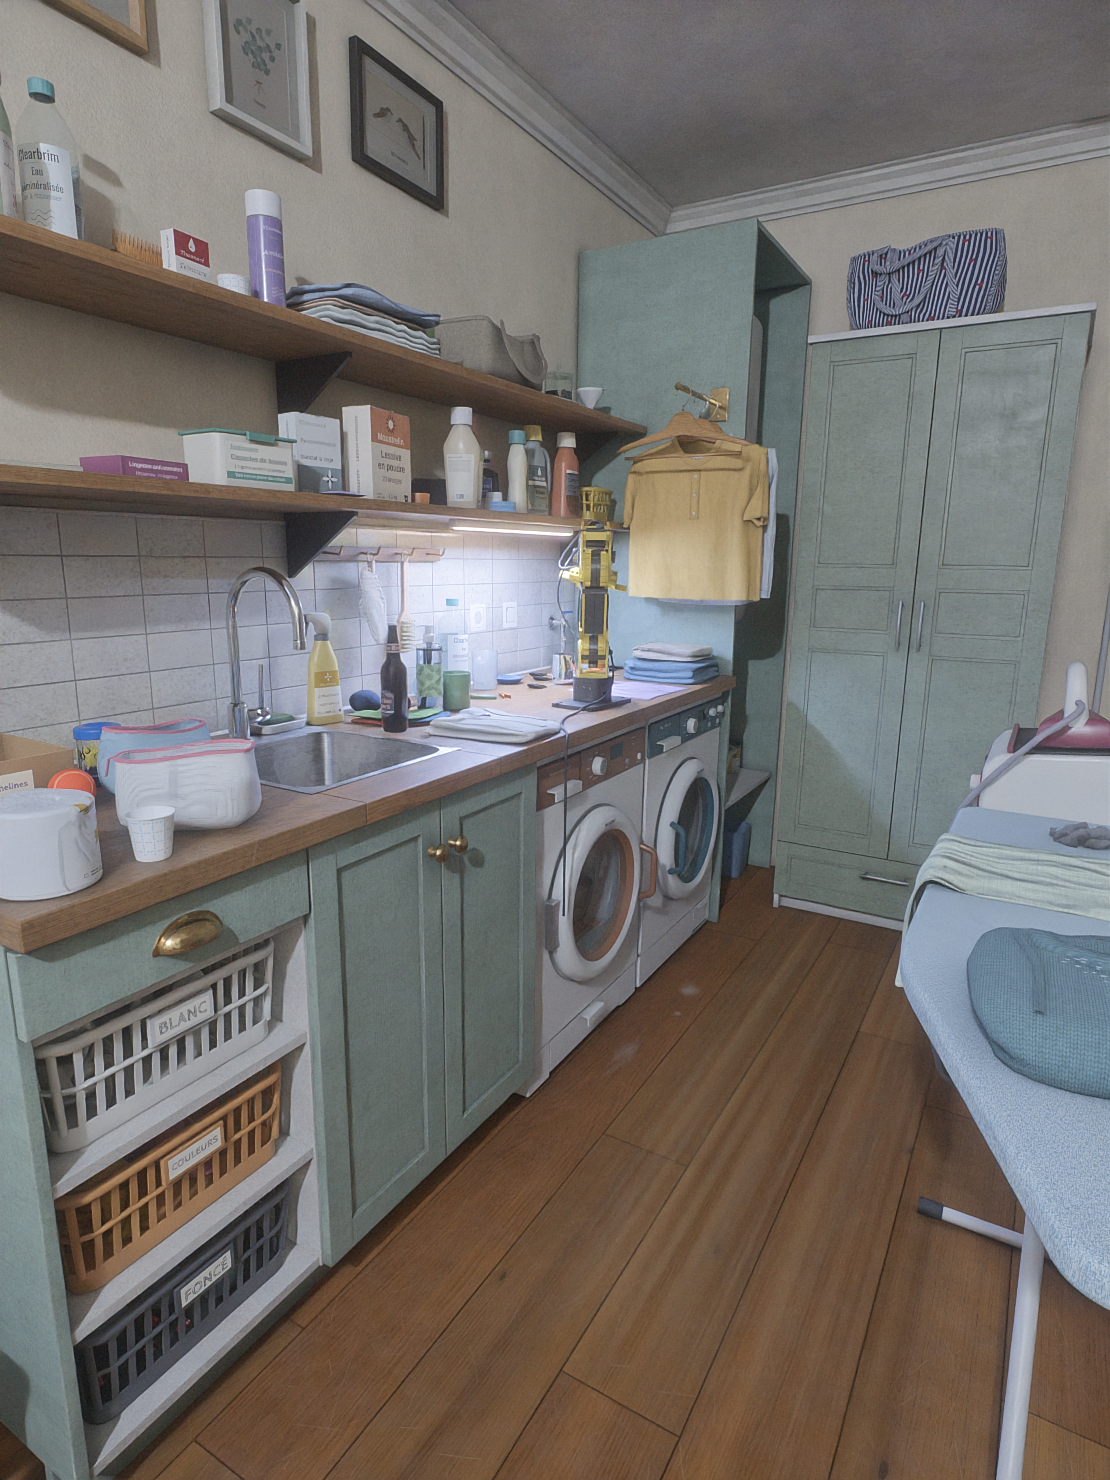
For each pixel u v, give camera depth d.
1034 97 2.477
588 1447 1.244
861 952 2.831
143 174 1.556
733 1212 1.696
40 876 0.940
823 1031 2.352
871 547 2.781
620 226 3.097
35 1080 0.968
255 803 1.217
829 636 2.894
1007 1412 1.010
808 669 2.953
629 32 2.193
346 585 2.111
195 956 1.114
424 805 1.497
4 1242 1.057
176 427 1.673
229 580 1.812
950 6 2.076
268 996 1.309
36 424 1.448
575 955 2.038
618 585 2.493
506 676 2.668
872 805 2.924
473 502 2.162
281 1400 1.308
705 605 2.862
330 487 1.826
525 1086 2.020
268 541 1.889
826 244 3.096
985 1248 1.614
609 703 2.217
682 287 2.713
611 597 3.037
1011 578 2.587
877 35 2.194
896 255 2.713
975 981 0.716
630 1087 2.093
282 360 1.835
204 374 1.712
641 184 3.056
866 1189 1.762
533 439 2.465
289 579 1.953
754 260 2.587
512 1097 2.050
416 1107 1.598
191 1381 1.225
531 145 2.571
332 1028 1.359
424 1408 1.299
